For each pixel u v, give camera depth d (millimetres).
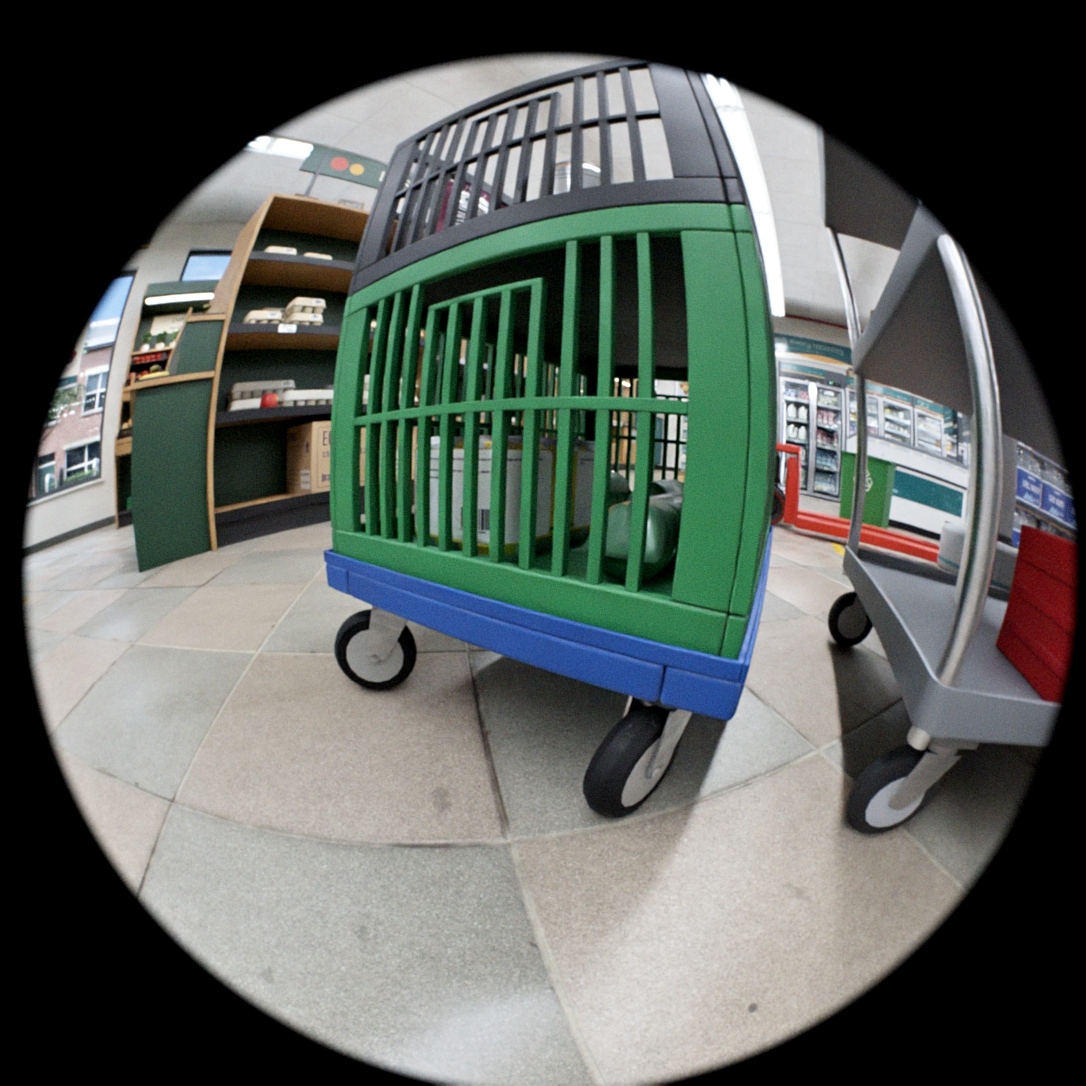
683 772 349
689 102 101
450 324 269
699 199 151
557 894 219
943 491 2399
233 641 510
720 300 175
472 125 191
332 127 914
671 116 118
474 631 310
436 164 232
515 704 460
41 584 475
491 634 302
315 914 157
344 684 460
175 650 438
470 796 315
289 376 1324
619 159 1913
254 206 1562
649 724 276
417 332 294
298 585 780
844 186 225
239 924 113
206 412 877
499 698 470
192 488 909
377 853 235
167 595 637
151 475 741
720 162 127
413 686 477
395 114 1011
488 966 151
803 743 367
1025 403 162
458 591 310
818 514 1919
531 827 286
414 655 459
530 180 2397
